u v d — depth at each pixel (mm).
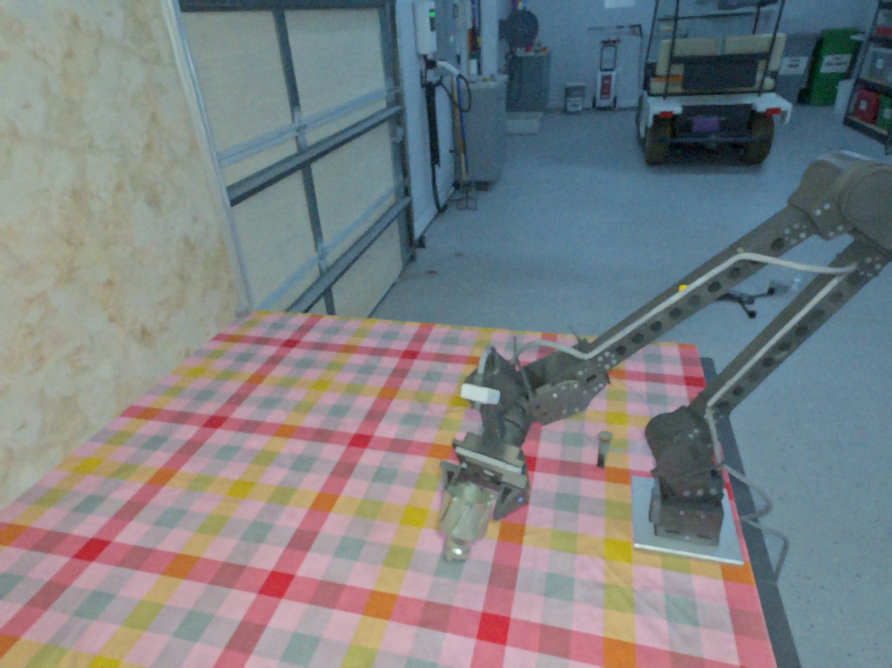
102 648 777
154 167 1277
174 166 1335
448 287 3439
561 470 1023
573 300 3209
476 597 812
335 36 2523
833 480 1949
